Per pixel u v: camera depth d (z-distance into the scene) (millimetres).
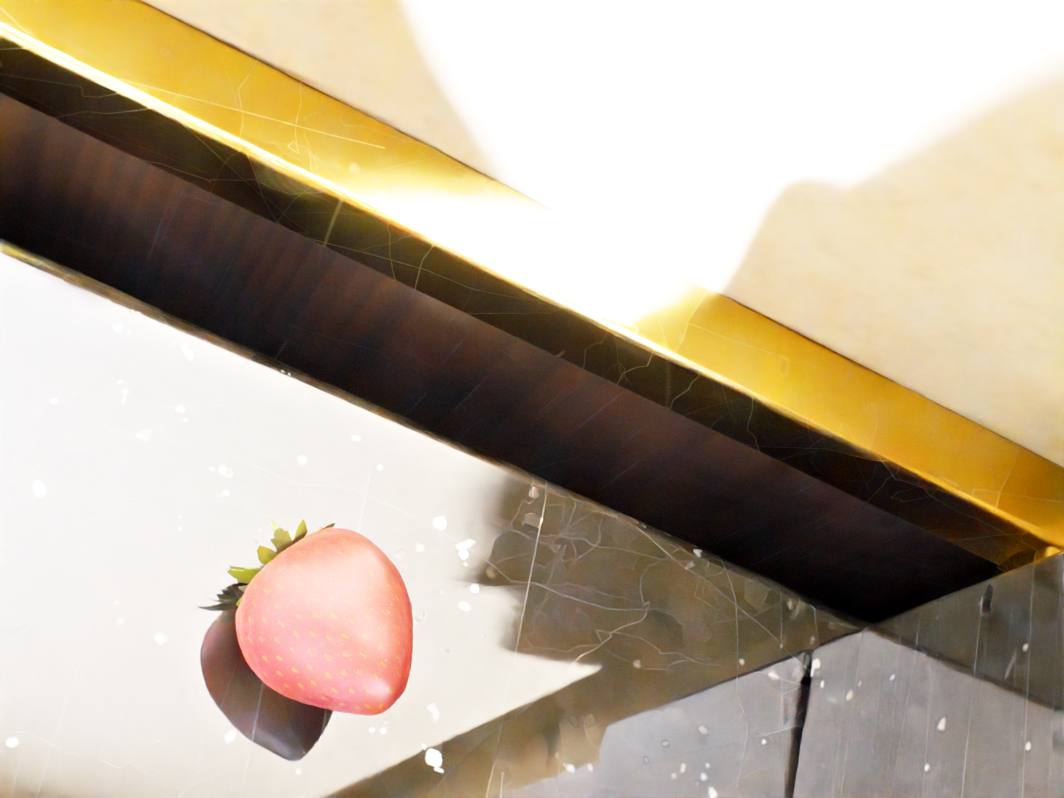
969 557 271
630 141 212
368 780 202
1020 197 203
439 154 223
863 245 220
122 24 206
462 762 209
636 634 230
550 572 227
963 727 198
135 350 210
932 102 191
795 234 222
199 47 211
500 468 231
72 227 244
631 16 190
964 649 205
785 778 233
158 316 214
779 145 205
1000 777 187
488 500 227
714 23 188
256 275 243
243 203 220
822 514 270
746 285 236
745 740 232
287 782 197
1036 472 256
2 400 199
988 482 250
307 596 184
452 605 218
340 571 187
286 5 204
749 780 229
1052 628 189
